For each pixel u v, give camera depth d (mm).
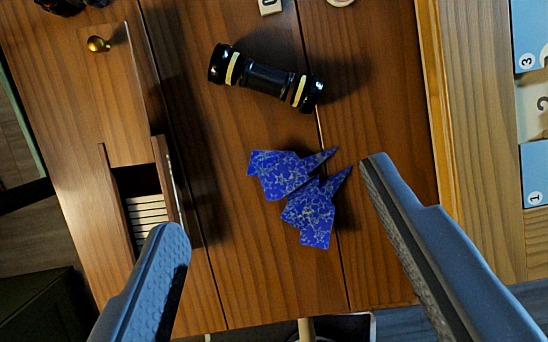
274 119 366
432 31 310
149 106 366
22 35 353
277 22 343
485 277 74
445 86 309
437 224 91
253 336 975
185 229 386
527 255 345
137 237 372
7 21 350
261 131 370
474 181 328
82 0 319
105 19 347
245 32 346
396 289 410
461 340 66
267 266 408
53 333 1069
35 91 366
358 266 405
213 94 362
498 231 339
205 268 410
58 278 1155
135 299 115
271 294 416
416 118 362
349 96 358
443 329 74
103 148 337
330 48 348
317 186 372
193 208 393
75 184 390
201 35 348
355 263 404
